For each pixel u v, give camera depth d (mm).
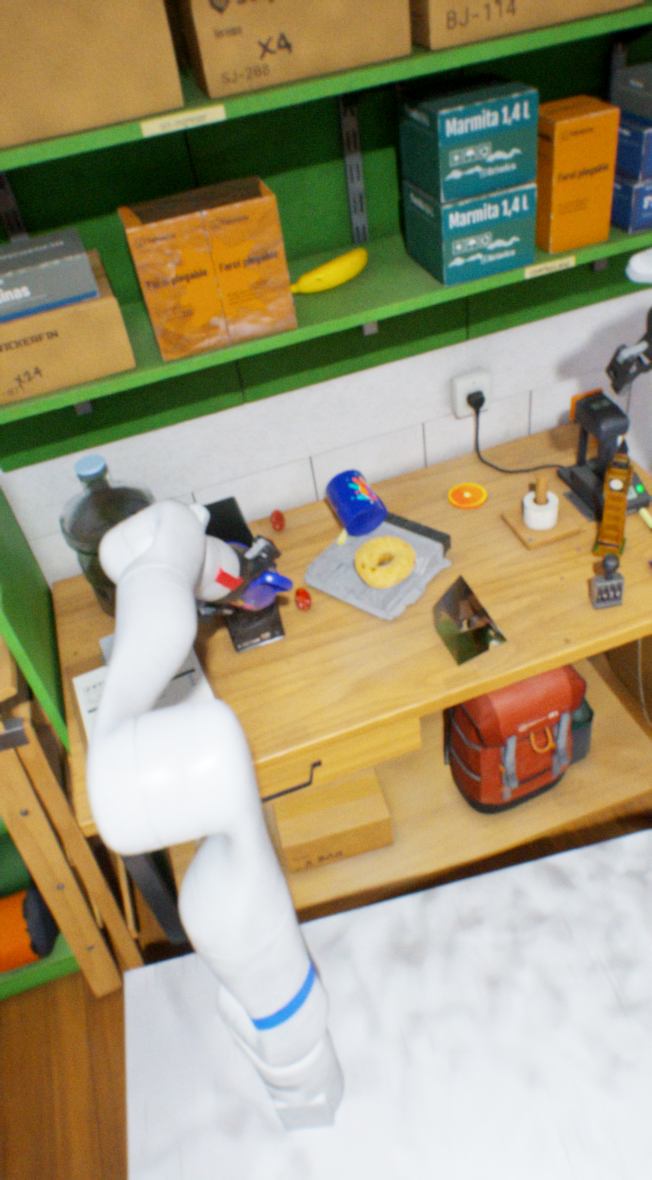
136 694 641
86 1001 1890
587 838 2023
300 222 1396
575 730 1845
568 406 1840
